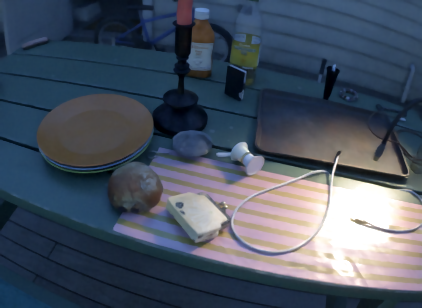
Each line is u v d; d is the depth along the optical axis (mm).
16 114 816
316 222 611
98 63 1053
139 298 1190
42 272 1213
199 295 1222
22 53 1126
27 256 1259
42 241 1333
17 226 1371
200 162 721
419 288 479
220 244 565
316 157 757
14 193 608
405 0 2095
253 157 676
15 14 2275
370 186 694
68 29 3076
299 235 586
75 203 608
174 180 675
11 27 2272
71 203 607
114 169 689
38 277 1190
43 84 941
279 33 2642
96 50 1134
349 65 2608
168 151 740
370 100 1002
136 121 767
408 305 1139
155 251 563
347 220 616
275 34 2656
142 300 1184
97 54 1108
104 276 1247
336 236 585
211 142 744
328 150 781
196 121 794
